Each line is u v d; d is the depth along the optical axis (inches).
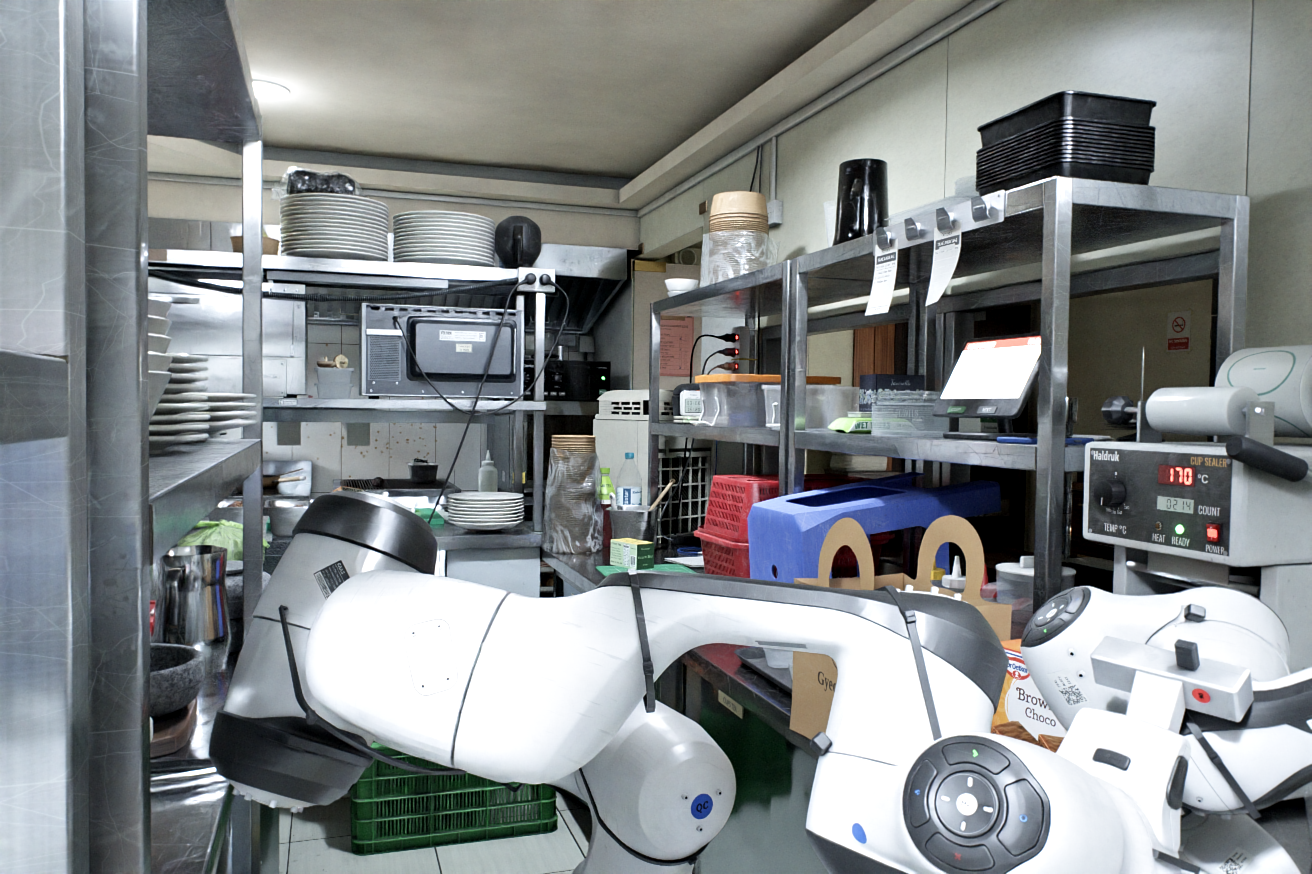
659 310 127.69
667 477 143.20
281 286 120.68
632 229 191.25
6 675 19.72
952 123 95.66
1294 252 61.75
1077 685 29.81
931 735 22.26
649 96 139.66
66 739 20.11
